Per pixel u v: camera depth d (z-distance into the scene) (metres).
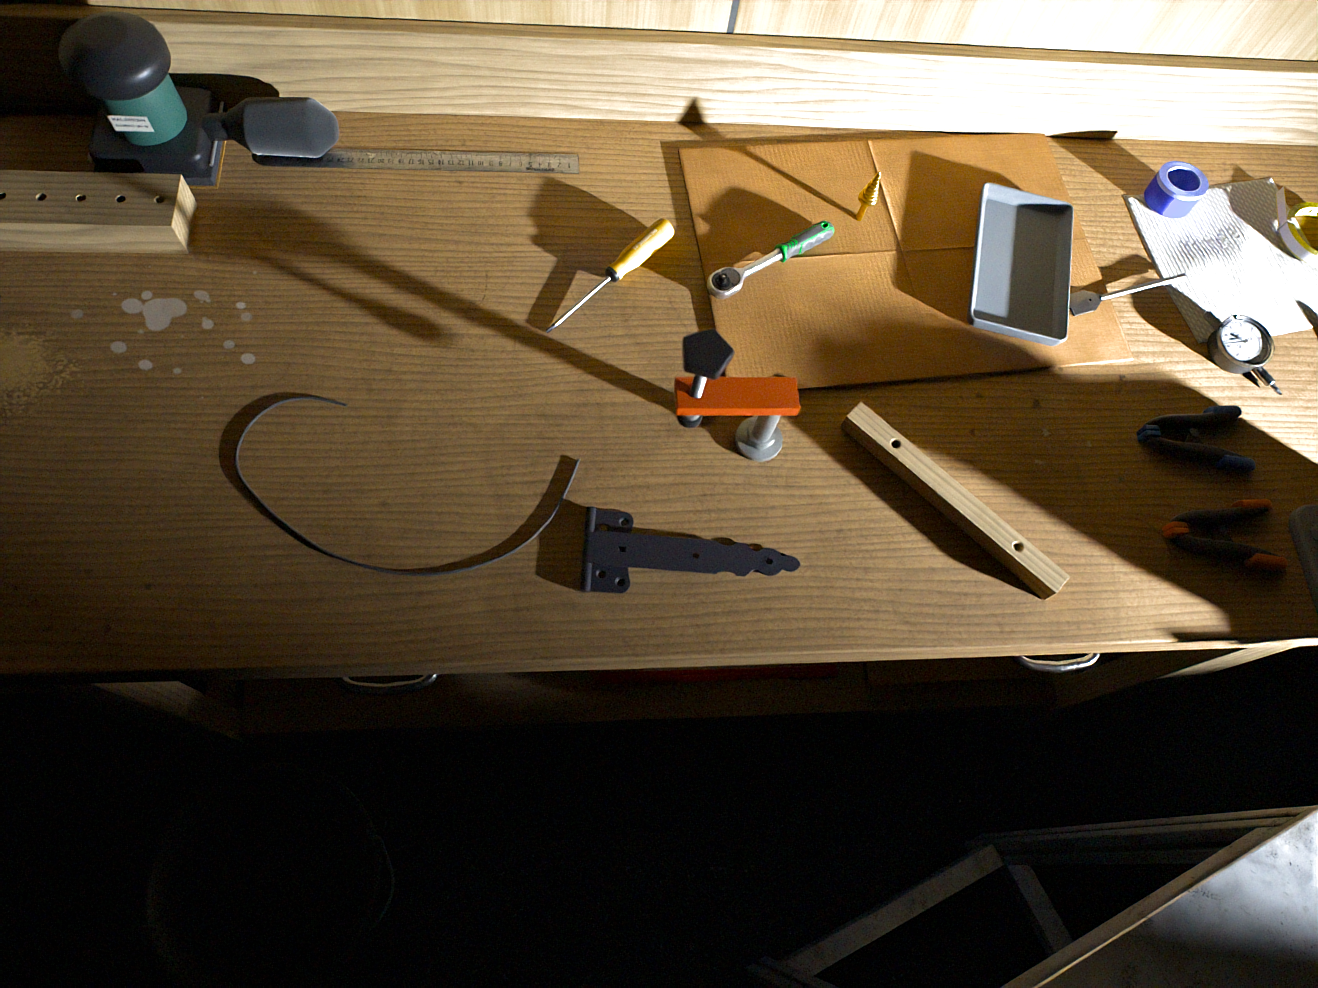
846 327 0.881
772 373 0.853
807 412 0.846
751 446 0.821
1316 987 0.795
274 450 0.781
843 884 1.543
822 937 1.403
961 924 1.537
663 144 0.951
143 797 1.487
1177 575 0.820
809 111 0.959
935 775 1.628
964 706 1.447
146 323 0.815
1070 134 1.009
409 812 1.519
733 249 0.903
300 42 0.846
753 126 0.973
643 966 1.466
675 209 0.920
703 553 0.778
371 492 0.775
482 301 0.857
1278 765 1.697
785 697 1.424
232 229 0.861
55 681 0.716
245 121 0.847
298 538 0.754
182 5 0.825
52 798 1.474
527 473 0.796
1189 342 0.921
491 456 0.799
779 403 0.743
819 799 1.593
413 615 0.739
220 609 0.726
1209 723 1.714
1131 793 1.650
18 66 0.855
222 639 0.717
